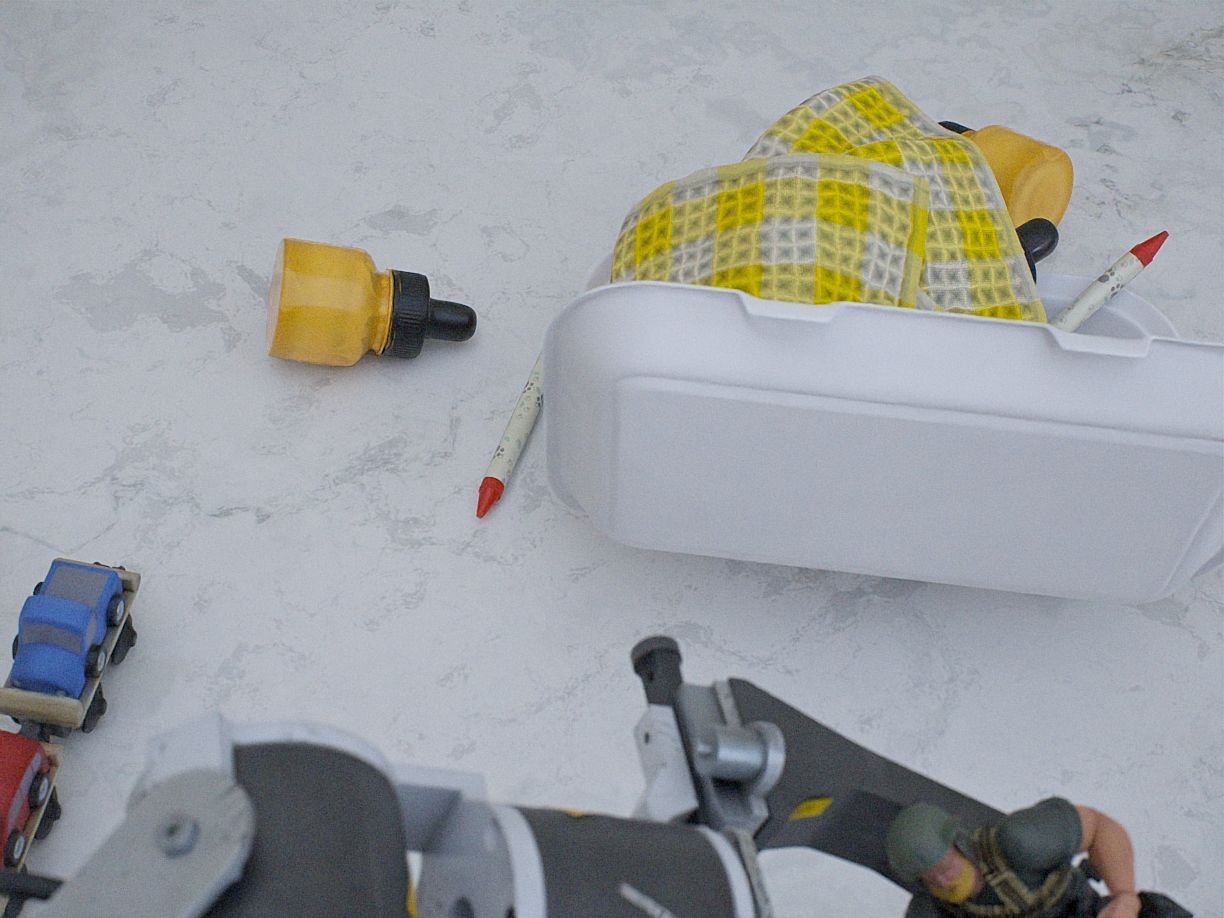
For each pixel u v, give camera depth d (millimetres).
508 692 698
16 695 654
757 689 465
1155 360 559
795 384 568
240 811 342
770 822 437
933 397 565
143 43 934
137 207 858
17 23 940
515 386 796
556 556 740
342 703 693
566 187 878
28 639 656
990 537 625
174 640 708
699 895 386
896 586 736
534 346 812
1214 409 560
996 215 738
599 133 903
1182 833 671
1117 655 719
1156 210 883
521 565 736
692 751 434
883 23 967
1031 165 818
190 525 743
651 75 933
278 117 902
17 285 824
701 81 931
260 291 827
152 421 777
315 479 760
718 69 938
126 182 869
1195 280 853
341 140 893
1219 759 691
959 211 725
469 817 393
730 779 442
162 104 905
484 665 706
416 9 960
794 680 707
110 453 765
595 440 610
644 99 921
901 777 466
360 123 901
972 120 920
